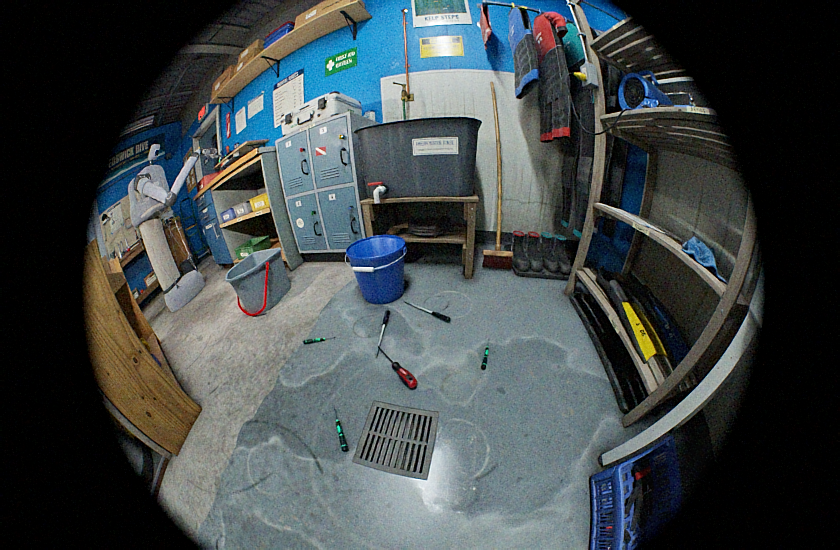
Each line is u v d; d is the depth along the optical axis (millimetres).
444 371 615
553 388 508
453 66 796
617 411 367
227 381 516
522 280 1039
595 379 491
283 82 860
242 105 938
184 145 1079
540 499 245
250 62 487
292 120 793
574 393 474
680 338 316
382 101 1014
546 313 803
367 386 575
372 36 654
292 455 356
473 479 331
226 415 396
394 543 193
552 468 306
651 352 343
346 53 749
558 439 370
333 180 1000
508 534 187
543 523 185
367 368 633
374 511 264
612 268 904
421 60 791
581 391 472
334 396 538
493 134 1050
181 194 1490
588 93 450
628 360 498
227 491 172
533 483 288
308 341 716
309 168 967
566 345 641
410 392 557
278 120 1097
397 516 257
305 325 818
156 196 440
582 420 392
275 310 915
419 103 1003
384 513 262
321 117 790
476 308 869
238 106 934
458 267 1189
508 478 316
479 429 444
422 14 497
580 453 312
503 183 1232
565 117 560
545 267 1124
